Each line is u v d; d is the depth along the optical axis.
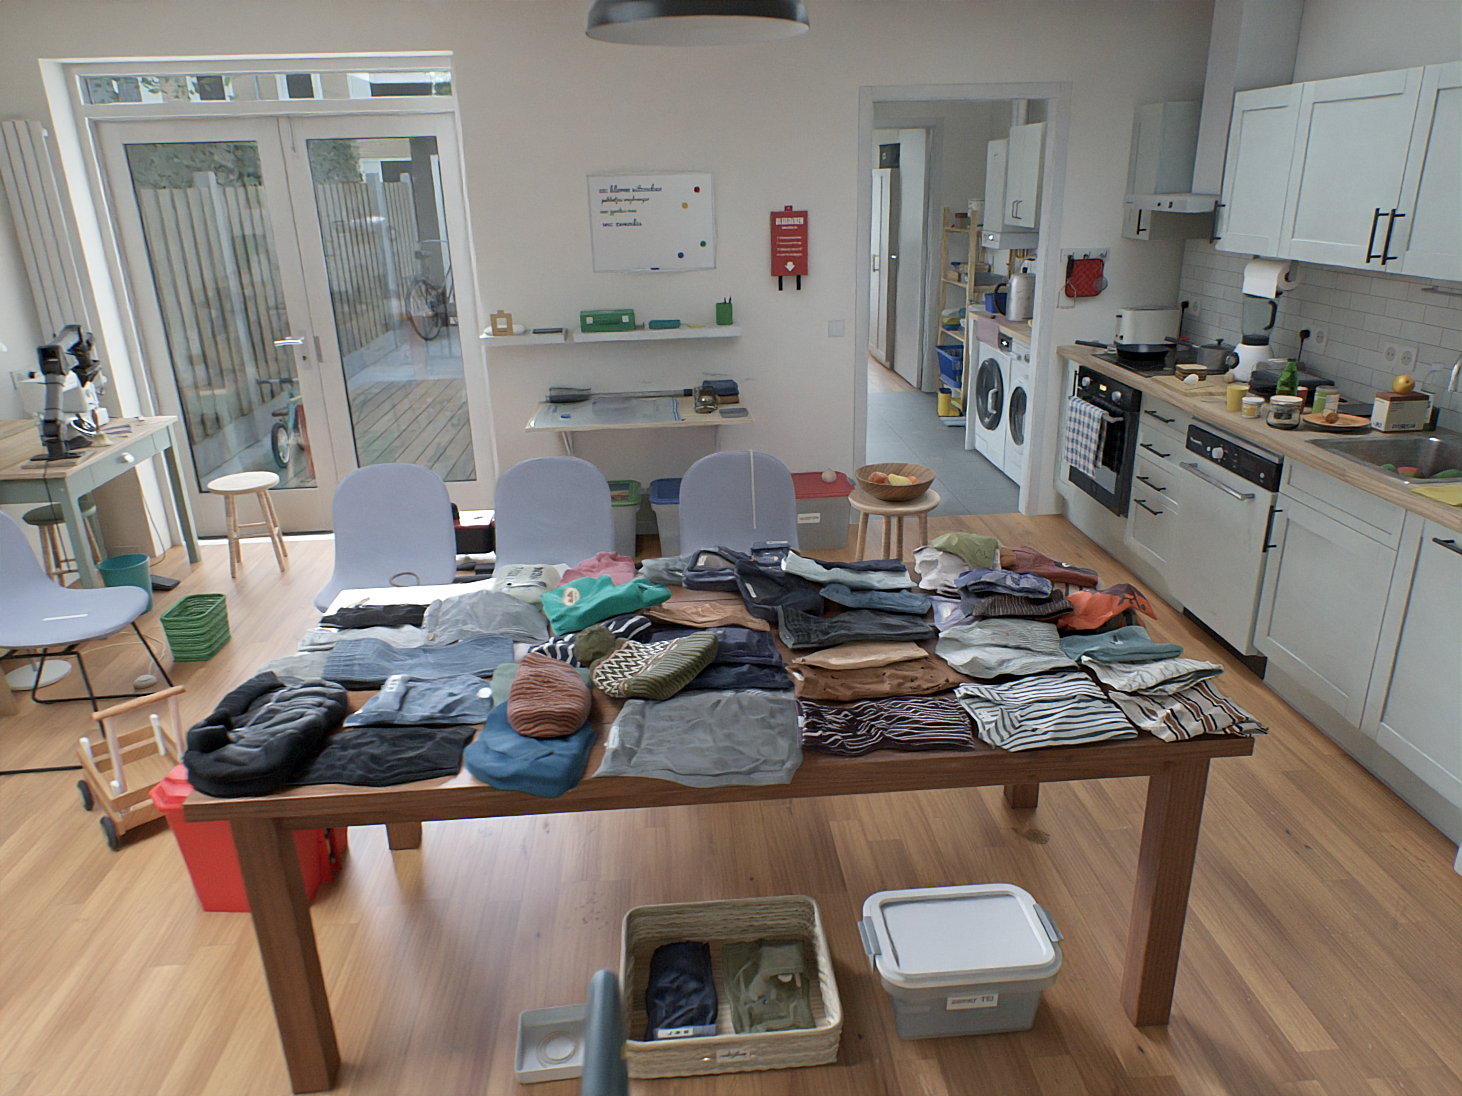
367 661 2.207
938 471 6.363
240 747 1.869
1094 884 2.684
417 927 2.596
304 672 2.243
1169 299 5.169
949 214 8.092
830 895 2.670
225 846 2.570
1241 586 3.662
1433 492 2.773
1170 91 4.826
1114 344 5.149
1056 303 5.135
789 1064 2.155
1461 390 3.358
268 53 4.501
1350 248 3.372
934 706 2.030
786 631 2.406
